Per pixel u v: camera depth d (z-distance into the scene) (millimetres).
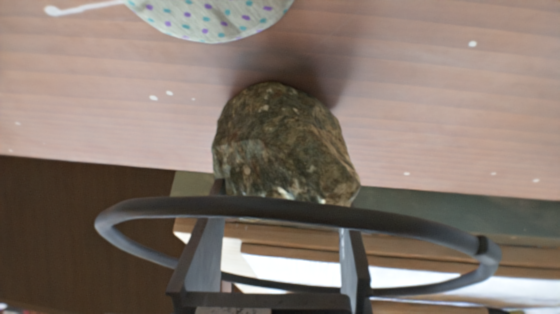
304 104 185
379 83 182
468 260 382
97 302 1015
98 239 991
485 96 181
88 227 993
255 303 123
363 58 168
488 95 180
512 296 476
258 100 185
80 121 252
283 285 243
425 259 395
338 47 164
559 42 144
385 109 201
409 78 176
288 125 169
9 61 199
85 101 228
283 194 174
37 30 174
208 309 120
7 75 211
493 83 171
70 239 1008
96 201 980
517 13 135
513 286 417
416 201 379
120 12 159
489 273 143
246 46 170
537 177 248
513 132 205
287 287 243
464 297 515
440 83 177
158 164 303
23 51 190
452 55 159
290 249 408
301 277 502
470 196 377
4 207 1037
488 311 581
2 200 1036
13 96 232
